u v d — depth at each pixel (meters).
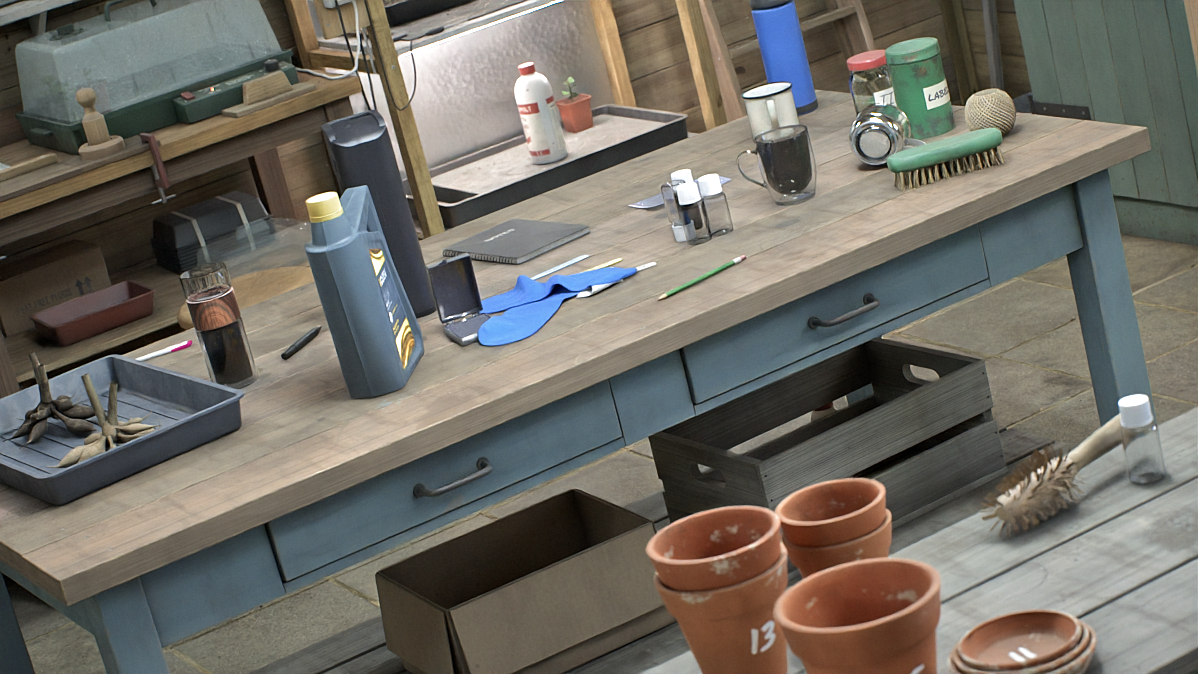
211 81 5.852
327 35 5.935
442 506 3.771
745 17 7.006
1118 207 6.391
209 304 4.012
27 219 5.576
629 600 4.233
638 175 4.692
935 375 5.813
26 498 3.807
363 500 3.710
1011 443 4.668
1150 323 5.794
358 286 3.801
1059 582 2.725
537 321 4.006
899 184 4.224
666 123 6.432
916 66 4.427
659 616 4.285
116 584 3.493
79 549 3.547
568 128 6.644
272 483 3.611
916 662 2.438
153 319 5.794
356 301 3.806
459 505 3.784
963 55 7.351
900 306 4.102
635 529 4.239
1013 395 5.588
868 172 4.352
